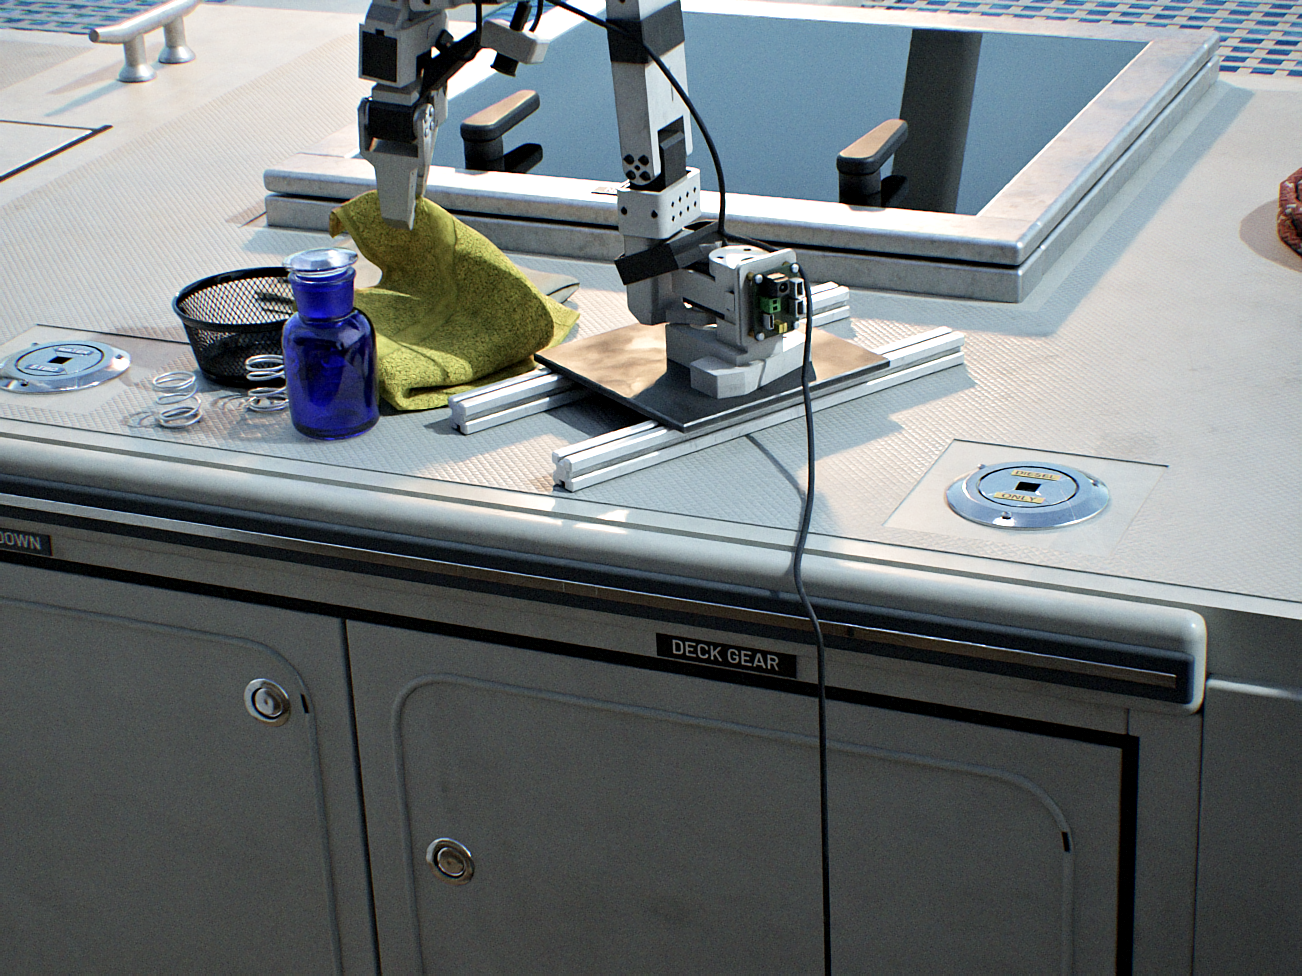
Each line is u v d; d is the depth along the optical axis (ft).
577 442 5.431
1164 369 5.645
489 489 5.249
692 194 5.509
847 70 7.907
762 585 4.924
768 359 5.424
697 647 5.077
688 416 5.302
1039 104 7.711
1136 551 4.865
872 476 5.216
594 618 5.109
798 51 7.946
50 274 6.505
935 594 4.791
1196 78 7.350
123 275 6.475
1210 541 4.889
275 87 7.934
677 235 5.521
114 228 6.804
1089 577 4.788
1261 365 5.642
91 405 5.737
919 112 7.868
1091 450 5.282
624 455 5.255
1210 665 4.710
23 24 12.695
